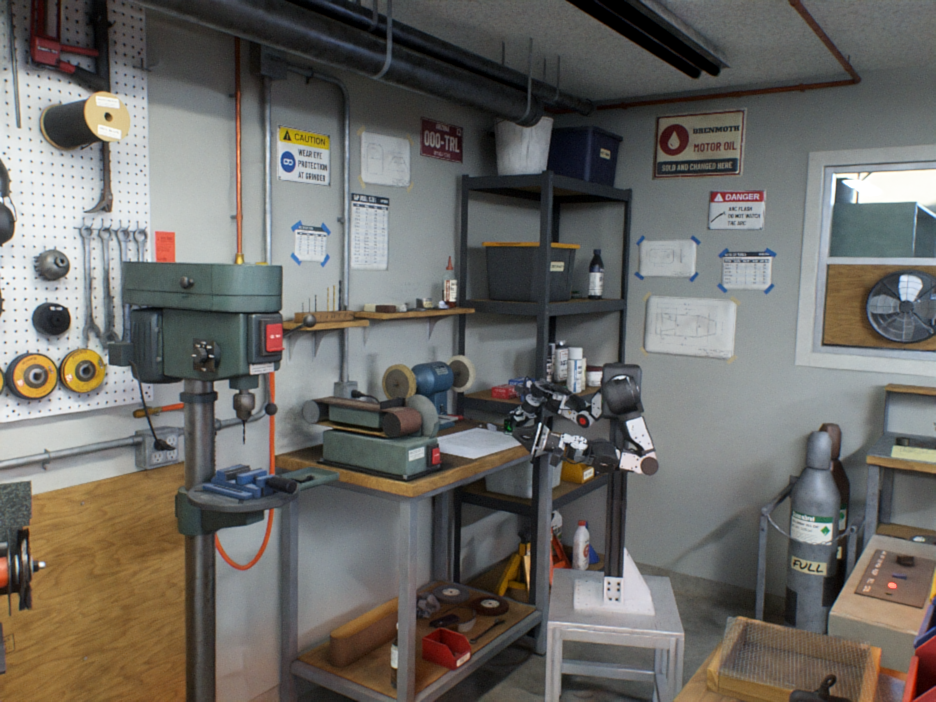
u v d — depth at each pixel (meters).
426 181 3.301
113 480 2.219
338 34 2.120
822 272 3.518
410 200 3.223
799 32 2.816
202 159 2.394
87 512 2.163
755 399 3.673
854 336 3.457
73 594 2.150
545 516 3.181
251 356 1.836
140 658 2.335
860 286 3.431
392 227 3.143
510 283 3.414
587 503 4.183
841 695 1.344
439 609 3.206
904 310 3.297
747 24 2.731
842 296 3.472
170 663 2.422
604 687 3.017
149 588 2.340
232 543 2.598
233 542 2.601
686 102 3.752
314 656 2.812
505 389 3.463
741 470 3.731
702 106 3.713
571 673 2.902
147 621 2.344
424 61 2.431
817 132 3.453
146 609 2.338
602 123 3.989
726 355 3.730
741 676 1.317
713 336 3.755
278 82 2.614
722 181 3.686
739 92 3.574
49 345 2.032
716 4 2.527
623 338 3.947
